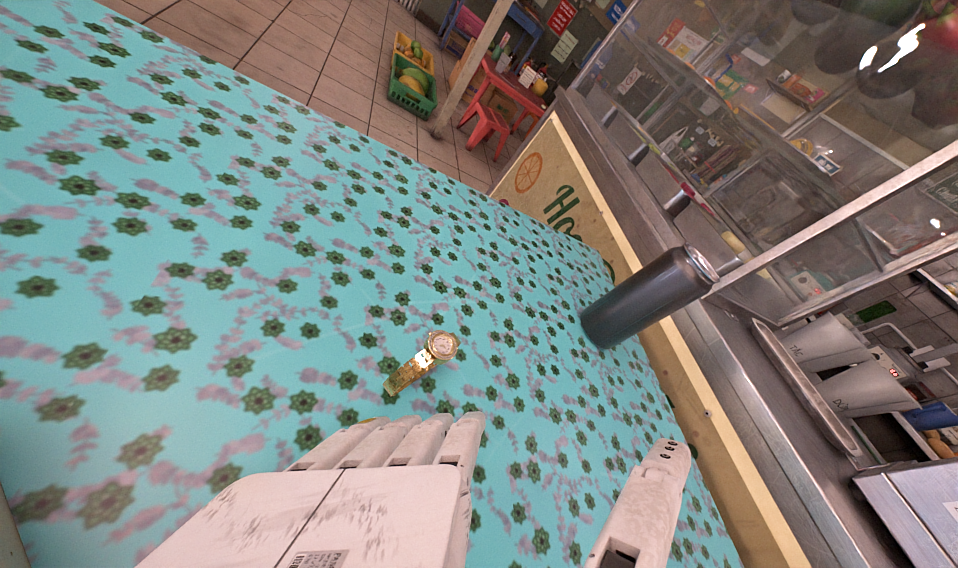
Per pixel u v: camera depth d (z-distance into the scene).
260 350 0.206
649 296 0.375
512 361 0.333
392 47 2.732
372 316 0.267
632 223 0.760
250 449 0.176
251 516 0.091
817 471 0.434
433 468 0.105
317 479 0.104
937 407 1.487
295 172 0.307
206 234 0.227
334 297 0.257
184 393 0.173
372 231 0.322
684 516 0.352
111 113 0.237
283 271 0.245
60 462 0.138
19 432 0.136
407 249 0.337
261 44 1.679
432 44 3.459
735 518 0.481
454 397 0.269
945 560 0.389
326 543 0.081
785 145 0.610
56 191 0.191
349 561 0.075
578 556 0.253
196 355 0.186
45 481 0.133
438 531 0.082
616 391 0.412
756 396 0.480
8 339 0.149
